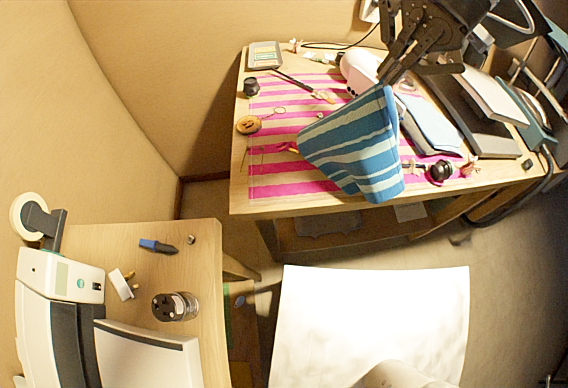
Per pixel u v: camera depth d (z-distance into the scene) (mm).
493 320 755
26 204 188
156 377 157
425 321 285
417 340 269
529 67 394
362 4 443
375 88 207
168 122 875
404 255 1099
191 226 298
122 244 283
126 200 751
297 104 417
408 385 153
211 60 635
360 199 310
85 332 169
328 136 273
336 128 259
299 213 326
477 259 1013
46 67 238
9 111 146
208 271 266
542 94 336
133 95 683
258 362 640
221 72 691
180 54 581
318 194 315
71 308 184
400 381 173
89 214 515
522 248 960
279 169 339
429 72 152
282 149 348
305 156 332
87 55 408
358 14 492
